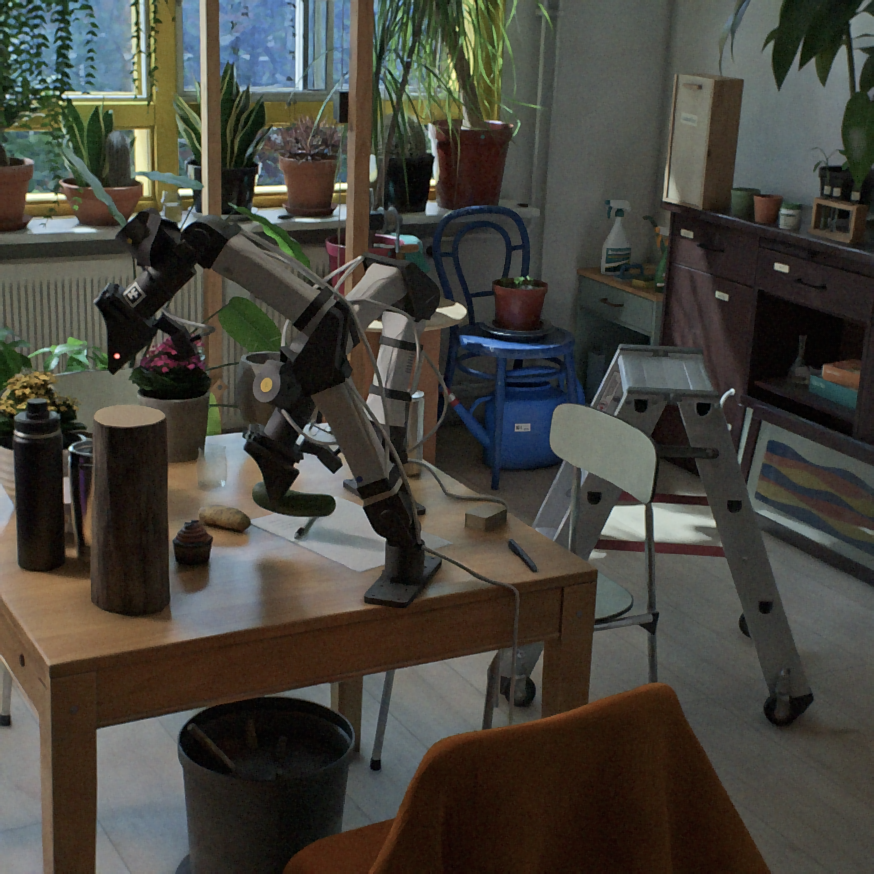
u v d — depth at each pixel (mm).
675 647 4186
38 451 2510
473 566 2651
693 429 3646
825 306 4817
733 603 4477
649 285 5693
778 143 5494
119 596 2415
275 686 2442
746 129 5630
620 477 3311
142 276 2470
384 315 2869
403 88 4902
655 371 3861
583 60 5804
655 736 2104
